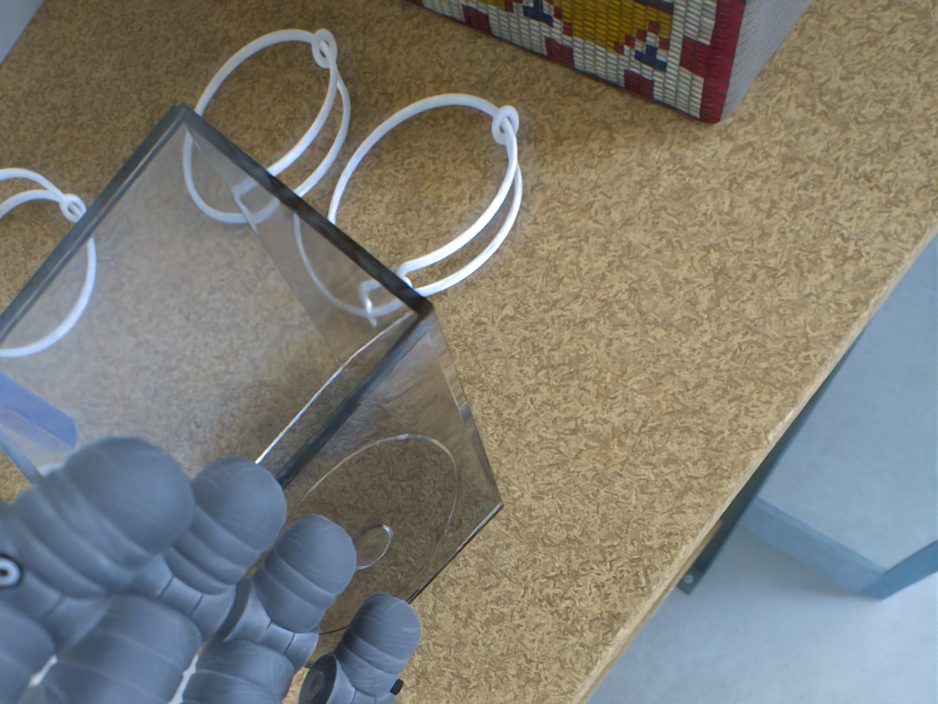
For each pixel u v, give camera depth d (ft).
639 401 0.527
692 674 2.429
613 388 0.533
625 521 0.519
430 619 0.551
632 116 0.555
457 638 0.544
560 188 0.564
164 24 0.701
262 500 0.252
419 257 0.592
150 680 0.244
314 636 0.333
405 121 0.611
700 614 2.445
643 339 0.532
